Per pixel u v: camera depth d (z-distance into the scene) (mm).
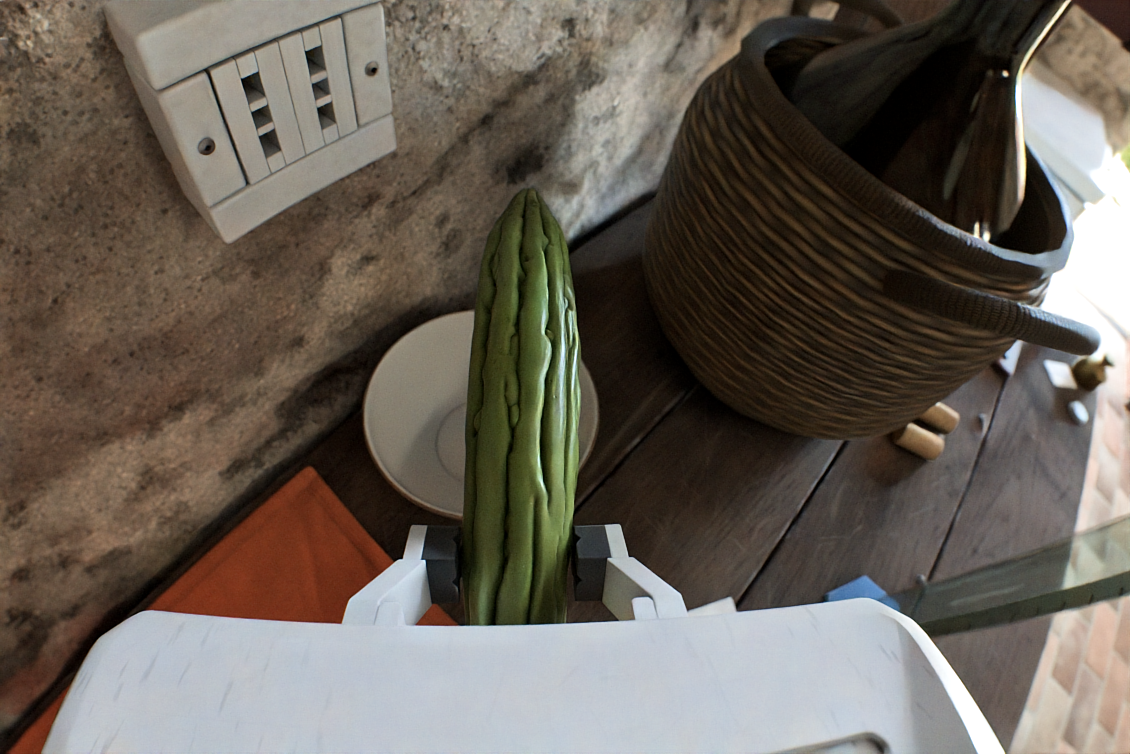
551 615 148
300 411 351
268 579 313
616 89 380
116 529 248
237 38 113
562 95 333
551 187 415
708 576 384
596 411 347
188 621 96
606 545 155
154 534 280
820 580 401
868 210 242
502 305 165
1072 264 2461
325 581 321
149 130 144
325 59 142
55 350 159
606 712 97
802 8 351
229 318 238
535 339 162
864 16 605
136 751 68
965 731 90
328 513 342
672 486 410
